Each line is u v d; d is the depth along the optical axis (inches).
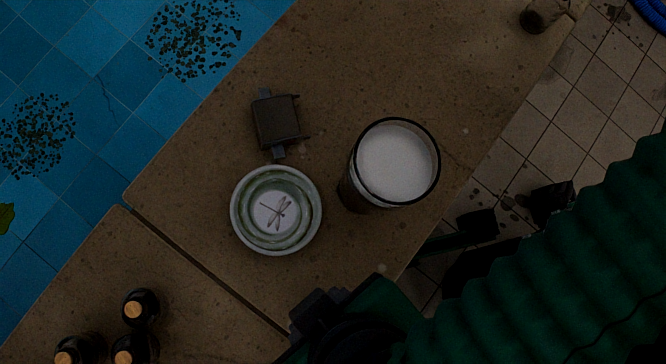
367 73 26.21
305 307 15.73
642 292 7.93
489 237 50.03
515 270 9.22
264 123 23.82
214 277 23.81
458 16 27.54
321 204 23.95
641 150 8.52
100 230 23.09
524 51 27.88
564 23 28.62
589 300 8.22
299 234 24.01
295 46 25.82
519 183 63.17
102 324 22.50
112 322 22.59
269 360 23.45
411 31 26.95
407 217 25.43
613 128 66.63
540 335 8.44
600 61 67.91
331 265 24.51
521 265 9.13
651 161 8.16
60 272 22.56
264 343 23.53
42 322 22.06
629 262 7.89
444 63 26.97
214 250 23.76
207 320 23.28
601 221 8.26
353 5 26.66
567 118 65.65
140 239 23.33
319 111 25.52
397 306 15.58
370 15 26.72
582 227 8.60
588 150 65.47
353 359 11.30
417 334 10.02
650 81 68.90
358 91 25.99
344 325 13.70
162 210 23.65
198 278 23.50
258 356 23.40
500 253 39.05
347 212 25.00
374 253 24.91
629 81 68.25
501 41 27.73
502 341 8.76
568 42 67.49
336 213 24.91
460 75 27.02
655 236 7.79
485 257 40.42
